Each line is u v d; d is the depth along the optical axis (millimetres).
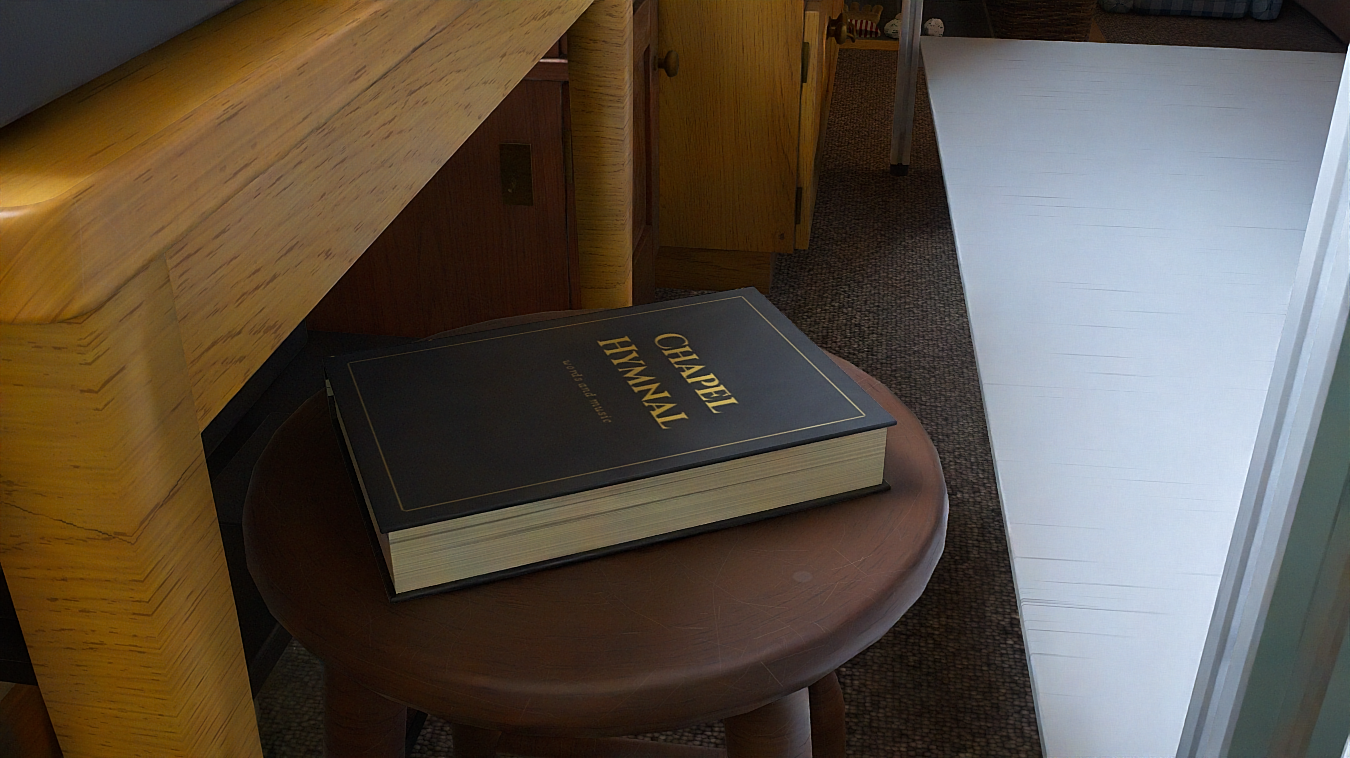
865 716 1060
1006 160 1566
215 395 393
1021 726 1049
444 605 472
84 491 327
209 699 380
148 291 331
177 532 355
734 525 515
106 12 288
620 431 514
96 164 257
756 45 1603
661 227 1736
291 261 440
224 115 296
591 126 977
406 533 464
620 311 609
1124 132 1664
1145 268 1286
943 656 1125
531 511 479
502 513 475
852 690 1087
